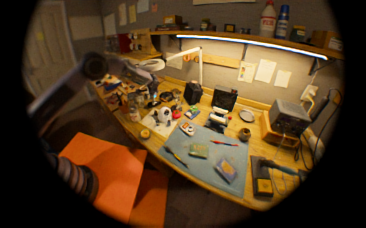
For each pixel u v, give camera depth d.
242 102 0.656
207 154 0.348
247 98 0.652
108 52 1.097
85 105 1.501
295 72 0.423
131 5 0.975
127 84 0.900
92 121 1.205
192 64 0.816
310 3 0.268
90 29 1.412
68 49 1.158
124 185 0.252
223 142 0.401
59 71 1.079
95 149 0.364
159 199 0.510
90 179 0.212
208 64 0.739
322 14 0.247
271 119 0.384
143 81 0.412
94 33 1.499
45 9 0.695
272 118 0.378
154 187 0.601
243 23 0.515
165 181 0.661
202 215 0.403
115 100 0.679
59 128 0.903
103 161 0.321
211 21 0.615
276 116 0.345
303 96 0.408
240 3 0.480
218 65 0.699
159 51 0.970
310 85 0.374
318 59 0.322
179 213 0.422
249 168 0.275
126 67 0.316
